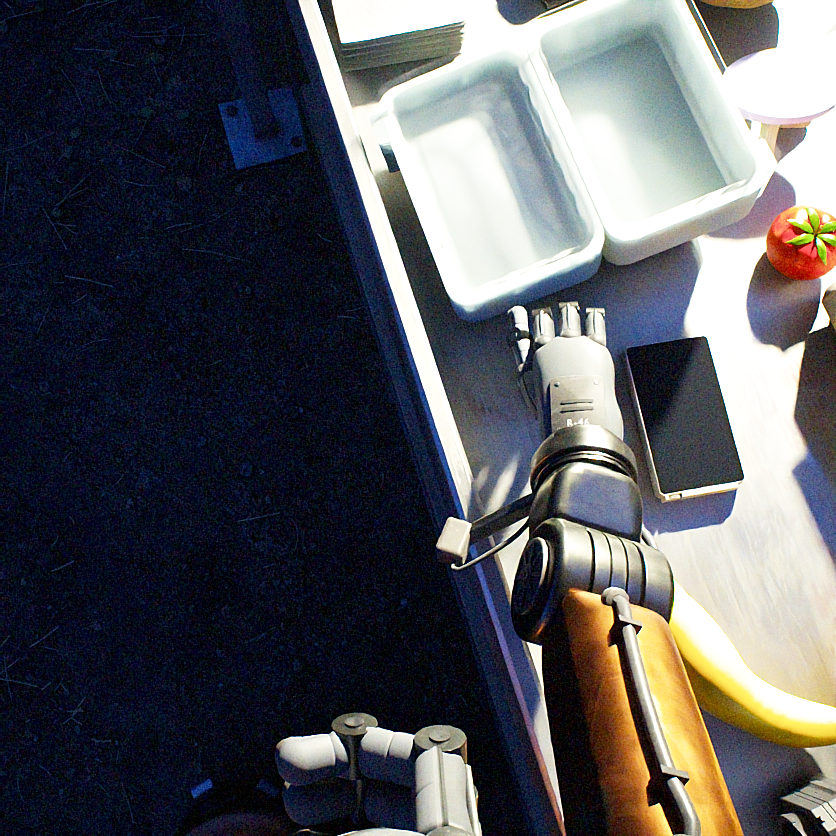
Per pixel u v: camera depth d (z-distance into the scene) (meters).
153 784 1.400
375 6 0.721
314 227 1.652
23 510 1.509
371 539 1.504
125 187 1.670
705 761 0.344
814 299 0.697
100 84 1.727
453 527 0.546
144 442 1.543
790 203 0.719
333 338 1.596
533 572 0.459
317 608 1.472
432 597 1.479
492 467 0.659
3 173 1.675
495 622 0.579
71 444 1.540
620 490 0.499
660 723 0.345
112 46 1.751
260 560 1.491
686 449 0.650
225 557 1.492
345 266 1.632
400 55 0.742
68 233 1.644
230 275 1.626
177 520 1.508
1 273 1.622
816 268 0.668
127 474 1.527
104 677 1.442
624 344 0.686
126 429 1.549
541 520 0.496
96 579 1.481
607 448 0.508
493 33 0.758
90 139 1.697
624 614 0.397
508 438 0.665
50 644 1.453
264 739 1.418
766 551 0.645
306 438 1.547
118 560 1.490
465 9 0.764
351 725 0.214
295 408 1.561
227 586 1.477
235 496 1.518
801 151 0.731
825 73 0.685
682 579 0.639
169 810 1.390
